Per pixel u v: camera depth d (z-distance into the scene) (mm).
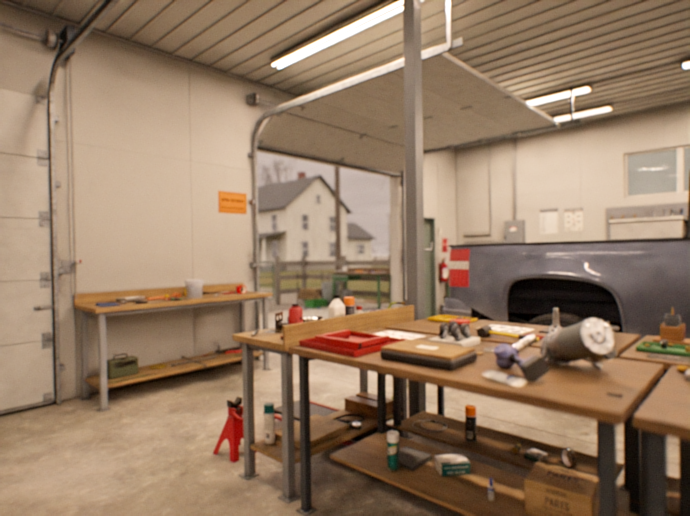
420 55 3342
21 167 3917
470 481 2174
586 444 3075
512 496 2034
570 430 3320
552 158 8219
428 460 2398
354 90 4794
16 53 3939
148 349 4778
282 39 4679
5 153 3846
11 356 3862
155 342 4834
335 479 2648
